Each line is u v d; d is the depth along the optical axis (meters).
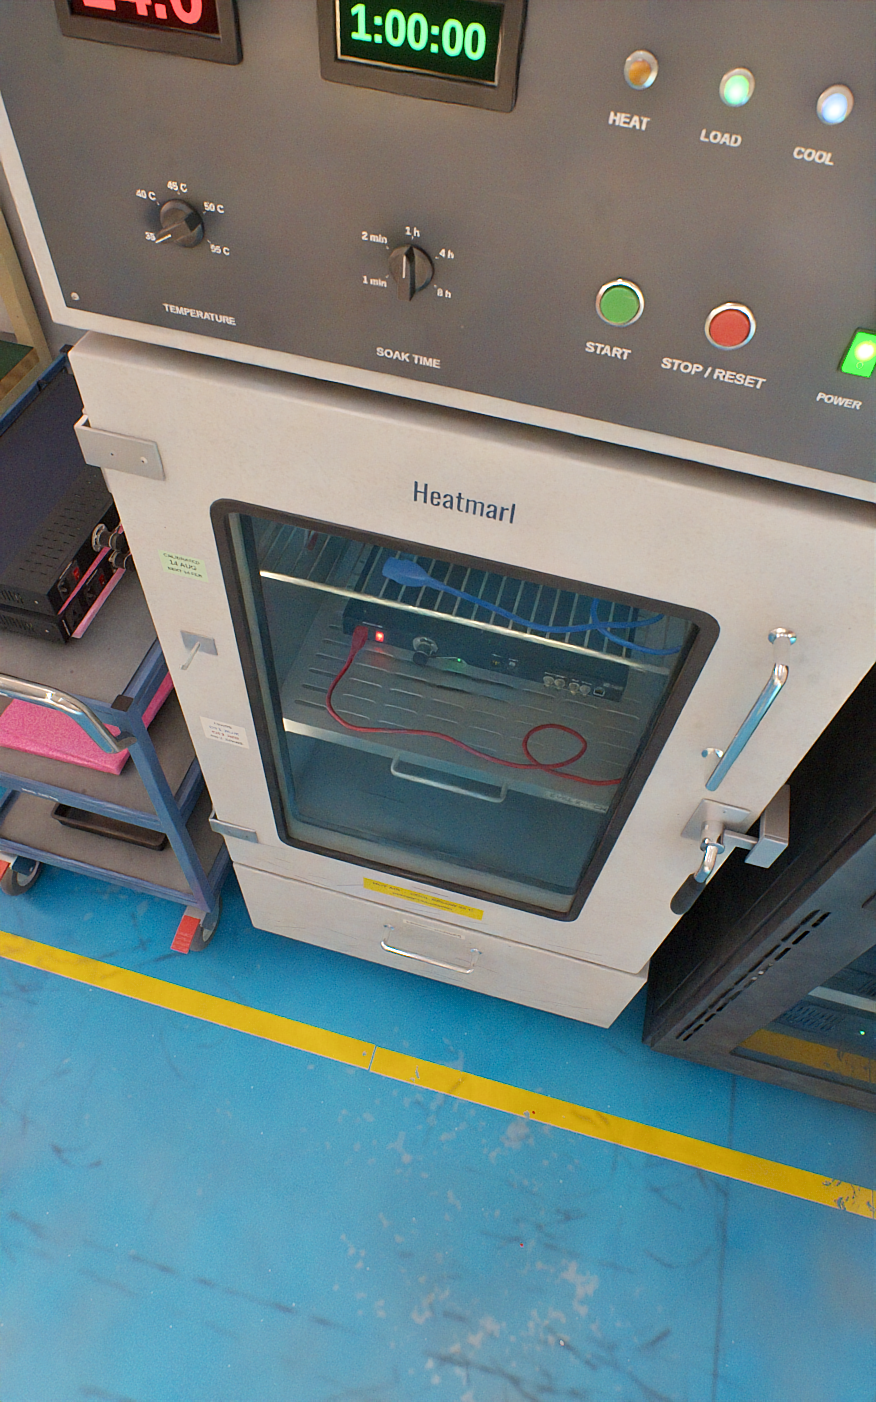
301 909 1.560
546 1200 1.566
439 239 0.533
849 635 0.705
